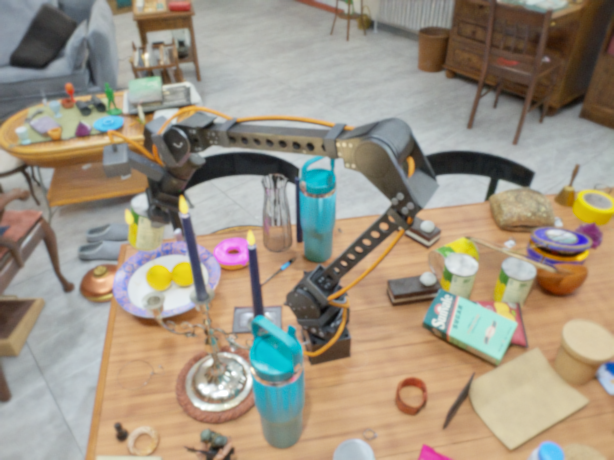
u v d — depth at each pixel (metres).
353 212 2.725
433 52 4.099
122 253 1.355
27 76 3.210
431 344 1.109
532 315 1.170
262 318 0.786
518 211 1.373
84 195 2.619
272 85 4.042
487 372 1.050
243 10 5.681
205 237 1.401
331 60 4.454
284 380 0.785
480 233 1.404
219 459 0.834
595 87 3.375
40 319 2.153
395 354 1.089
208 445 0.932
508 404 0.986
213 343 0.935
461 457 0.909
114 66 3.439
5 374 1.934
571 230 1.336
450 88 3.973
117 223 2.561
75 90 3.331
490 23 3.010
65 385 1.897
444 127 3.468
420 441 0.934
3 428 1.757
